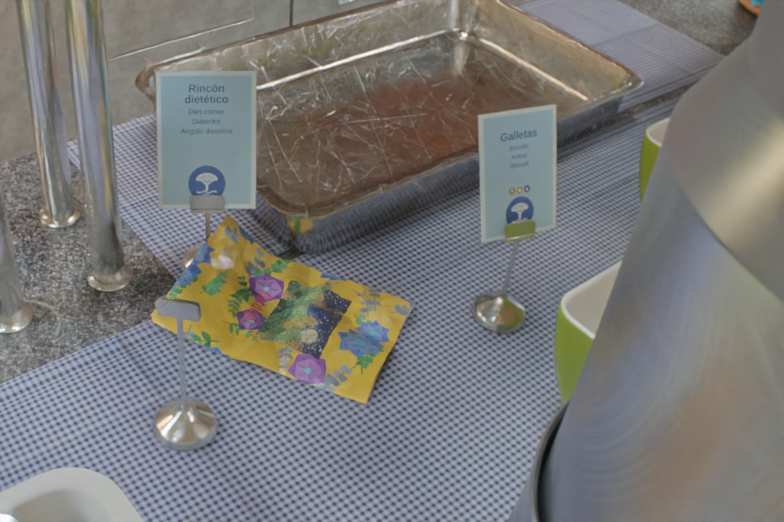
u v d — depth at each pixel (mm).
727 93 278
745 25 1290
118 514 577
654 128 821
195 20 2328
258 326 785
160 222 894
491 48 1179
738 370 262
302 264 843
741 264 252
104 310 803
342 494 660
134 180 947
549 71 1114
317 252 862
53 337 778
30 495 586
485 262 855
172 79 761
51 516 599
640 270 315
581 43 1065
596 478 352
